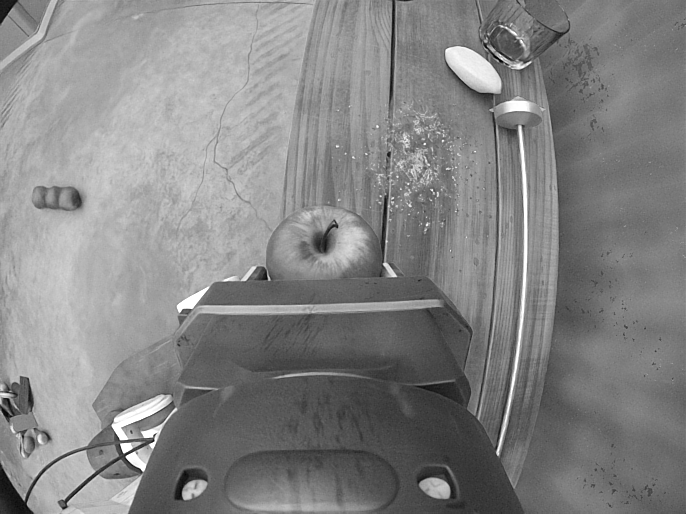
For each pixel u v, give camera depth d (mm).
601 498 271
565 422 415
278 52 1015
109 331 900
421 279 132
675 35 182
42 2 740
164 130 954
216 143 977
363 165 295
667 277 268
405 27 309
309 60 293
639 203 314
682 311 232
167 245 944
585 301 423
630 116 317
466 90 313
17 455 754
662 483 179
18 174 848
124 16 933
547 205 321
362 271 171
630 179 340
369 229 182
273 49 1014
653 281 294
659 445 212
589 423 360
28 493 206
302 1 1037
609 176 380
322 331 101
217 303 112
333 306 113
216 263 963
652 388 258
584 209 437
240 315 109
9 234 835
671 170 260
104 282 906
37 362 835
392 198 296
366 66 300
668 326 252
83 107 906
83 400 863
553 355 482
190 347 114
